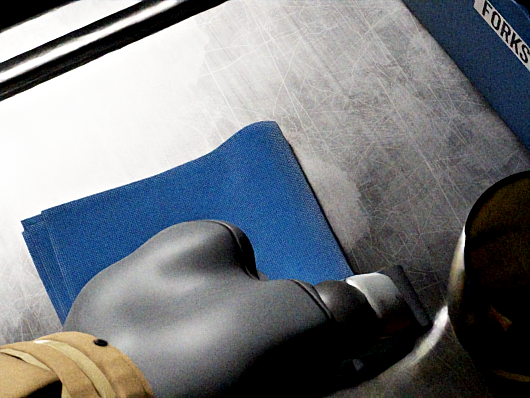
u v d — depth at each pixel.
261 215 0.590
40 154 0.613
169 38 0.658
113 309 0.347
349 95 0.651
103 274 0.363
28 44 0.648
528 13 0.567
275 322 0.341
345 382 0.568
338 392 0.565
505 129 0.650
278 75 0.653
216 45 0.659
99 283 0.359
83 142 0.620
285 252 0.581
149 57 0.651
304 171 0.624
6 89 0.633
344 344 0.356
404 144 0.639
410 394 0.568
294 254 0.580
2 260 0.582
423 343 0.582
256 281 0.360
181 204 0.598
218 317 0.338
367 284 0.375
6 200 0.598
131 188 0.600
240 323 0.337
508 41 0.599
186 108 0.636
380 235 0.609
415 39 0.675
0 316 0.567
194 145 0.625
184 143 0.625
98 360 0.319
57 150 0.616
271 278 0.578
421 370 0.575
